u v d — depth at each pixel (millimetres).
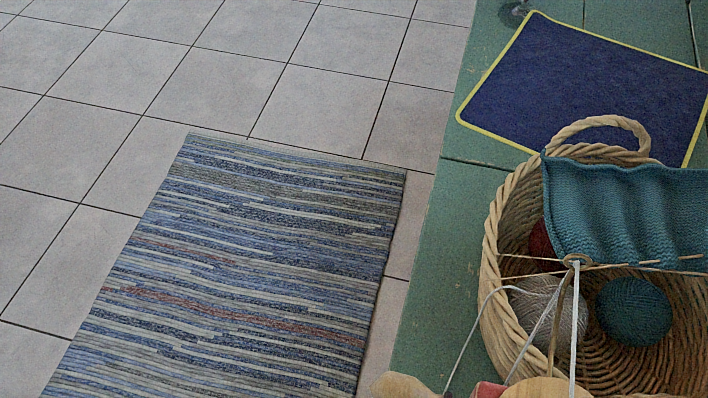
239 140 1361
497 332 517
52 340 1060
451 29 1646
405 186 1285
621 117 553
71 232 1211
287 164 1315
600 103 809
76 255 1175
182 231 1202
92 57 1574
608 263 496
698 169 524
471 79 845
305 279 1131
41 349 1049
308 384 1000
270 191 1269
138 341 1051
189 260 1156
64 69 1543
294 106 1448
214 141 1360
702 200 523
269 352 1037
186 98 1469
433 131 1391
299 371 1015
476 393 265
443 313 611
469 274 640
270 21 1674
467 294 624
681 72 849
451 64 1549
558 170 542
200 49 1594
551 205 527
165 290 1116
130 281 1127
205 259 1157
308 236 1194
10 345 1054
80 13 1703
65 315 1091
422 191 1275
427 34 1632
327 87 1493
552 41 897
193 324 1072
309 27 1655
